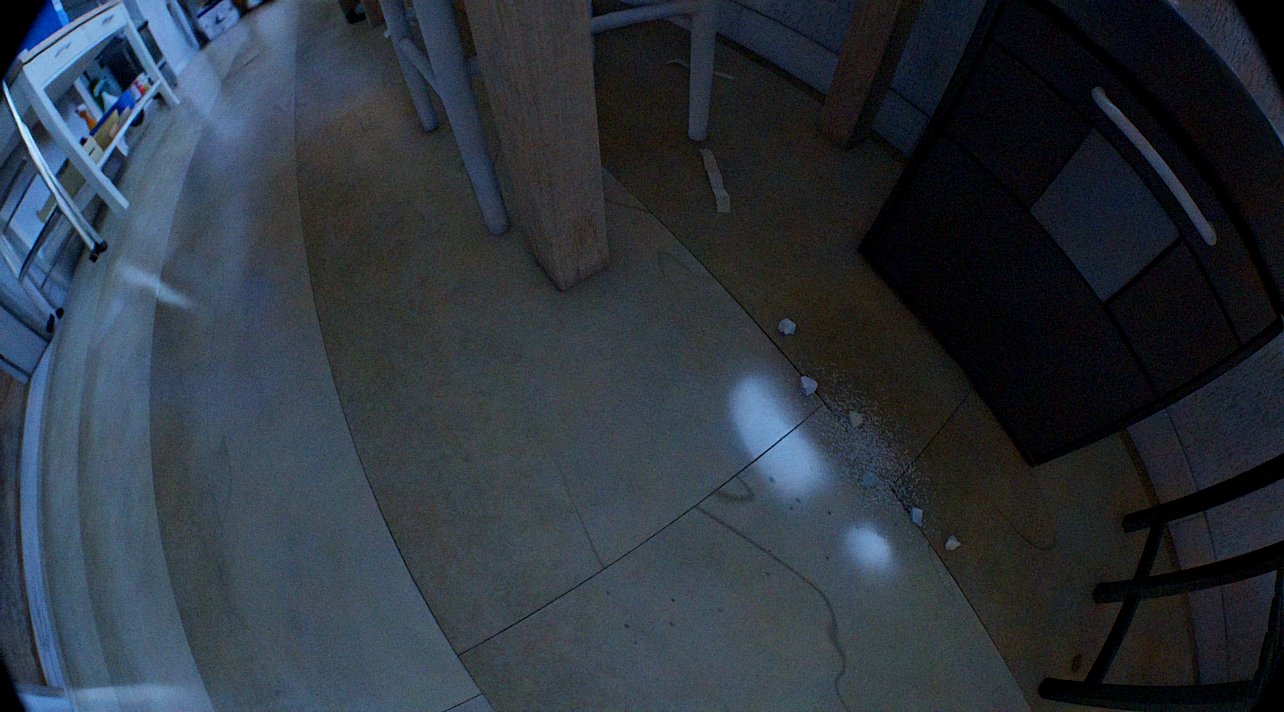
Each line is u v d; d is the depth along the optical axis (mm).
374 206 497
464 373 399
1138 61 84
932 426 377
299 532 330
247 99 754
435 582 322
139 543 291
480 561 331
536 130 258
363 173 529
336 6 1068
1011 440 368
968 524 336
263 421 374
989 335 336
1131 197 145
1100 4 82
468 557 332
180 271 480
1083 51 118
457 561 330
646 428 379
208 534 315
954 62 381
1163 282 143
